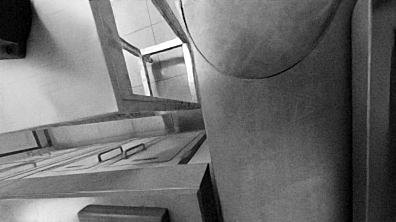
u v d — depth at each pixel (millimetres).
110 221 132
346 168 111
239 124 121
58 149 1379
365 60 82
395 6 85
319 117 107
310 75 103
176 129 1066
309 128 110
